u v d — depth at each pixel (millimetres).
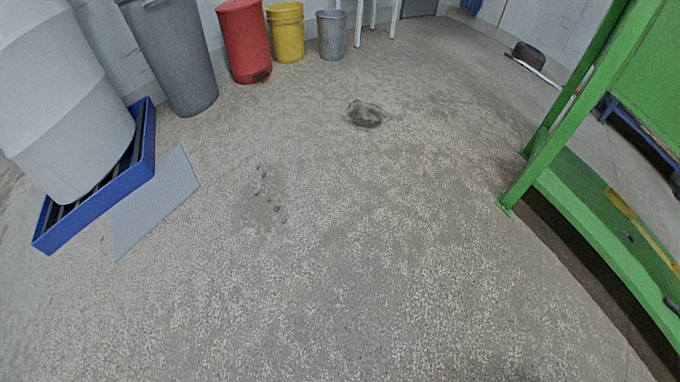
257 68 1185
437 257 634
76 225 575
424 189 789
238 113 1047
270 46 1513
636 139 1285
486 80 1454
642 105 272
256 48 1109
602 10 1188
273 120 1008
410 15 2340
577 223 496
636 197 816
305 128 974
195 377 417
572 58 1655
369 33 1855
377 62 1443
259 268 601
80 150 542
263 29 1102
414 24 2213
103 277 517
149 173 761
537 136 784
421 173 836
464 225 701
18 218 578
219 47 1252
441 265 619
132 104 987
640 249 414
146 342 440
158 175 792
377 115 1049
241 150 885
